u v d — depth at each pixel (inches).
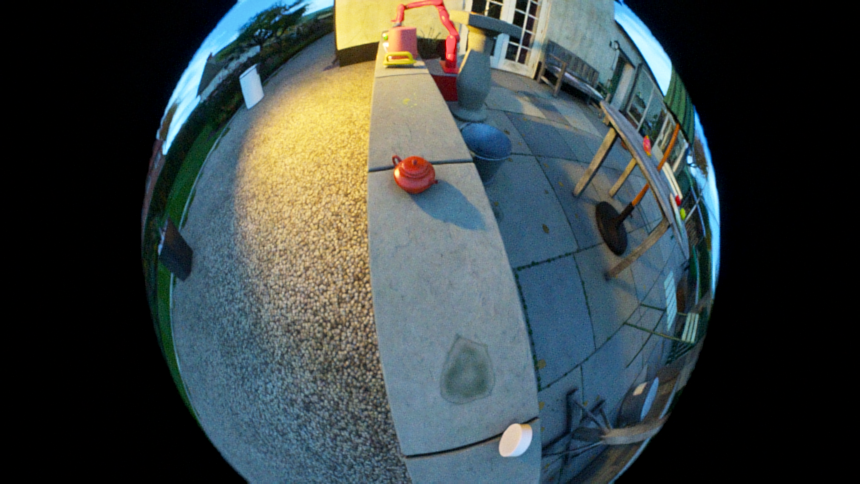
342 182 40.25
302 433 17.49
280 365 23.09
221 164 44.88
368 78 66.67
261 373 21.10
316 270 31.69
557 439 20.40
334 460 16.00
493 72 89.97
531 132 61.46
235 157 45.83
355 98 57.61
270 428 15.25
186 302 18.90
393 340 11.97
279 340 25.15
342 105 55.48
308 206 37.21
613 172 61.79
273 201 37.36
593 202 49.85
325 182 40.12
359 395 23.55
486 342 12.21
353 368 25.46
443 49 81.42
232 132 56.60
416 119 21.97
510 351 11.93
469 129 43.20
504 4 52.24
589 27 42.03
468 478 6.92
